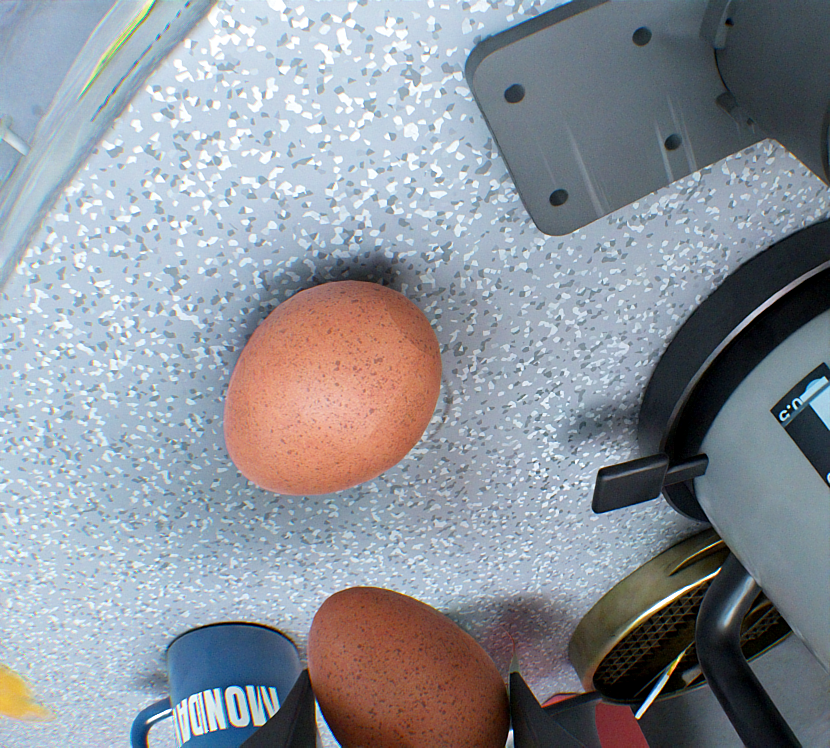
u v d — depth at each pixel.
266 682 0.321
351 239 0.231
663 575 0.434
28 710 0.328
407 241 0.239
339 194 0.218
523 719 0.212
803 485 0.274
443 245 0.246
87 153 0.178
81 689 0.332
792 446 0.279
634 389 0.332
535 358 0.297
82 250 0.190
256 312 0.233
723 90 0.232
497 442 0.321
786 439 0.281
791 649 0.604
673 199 0.269
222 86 0.180
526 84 0.207
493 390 0.300
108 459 0.244
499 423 0.314
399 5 0.186
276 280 0.229
